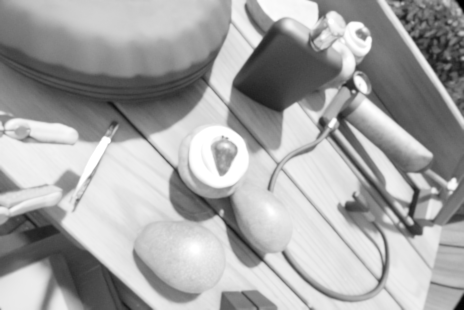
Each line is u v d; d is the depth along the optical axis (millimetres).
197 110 246
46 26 128
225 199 236
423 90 361
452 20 1557
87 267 660
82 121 194
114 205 190
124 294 857
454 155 395
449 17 1569
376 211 340
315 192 294
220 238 223
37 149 175
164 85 184
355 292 284
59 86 161
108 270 698
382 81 395
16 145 170
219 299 209
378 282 316
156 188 208
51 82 157
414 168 306
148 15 157
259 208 195
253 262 233
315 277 262
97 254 176
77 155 186
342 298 263
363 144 366
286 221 194
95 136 196
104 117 203
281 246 191
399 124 427
